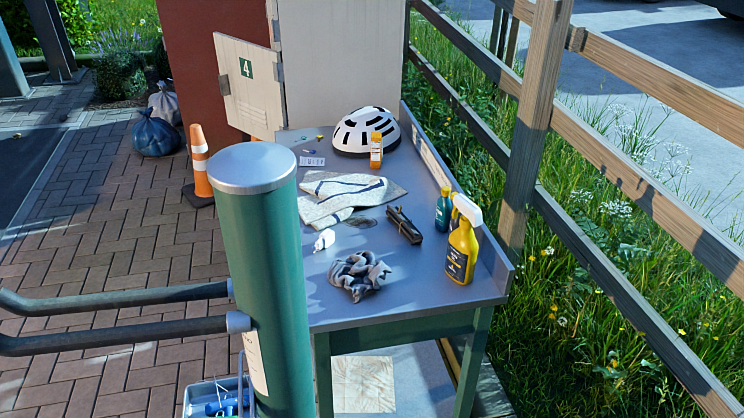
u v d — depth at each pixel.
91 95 4.309
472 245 1.175
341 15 1.795
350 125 1.858
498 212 2.470
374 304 1.185
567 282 2.112
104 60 4.022
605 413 1.791
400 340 1.289
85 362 2.067
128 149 3.540
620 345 1.884
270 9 1.837
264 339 0.705
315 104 1.969
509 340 2.010
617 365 1.793
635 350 1.907
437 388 1.662
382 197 1.543
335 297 1.202
